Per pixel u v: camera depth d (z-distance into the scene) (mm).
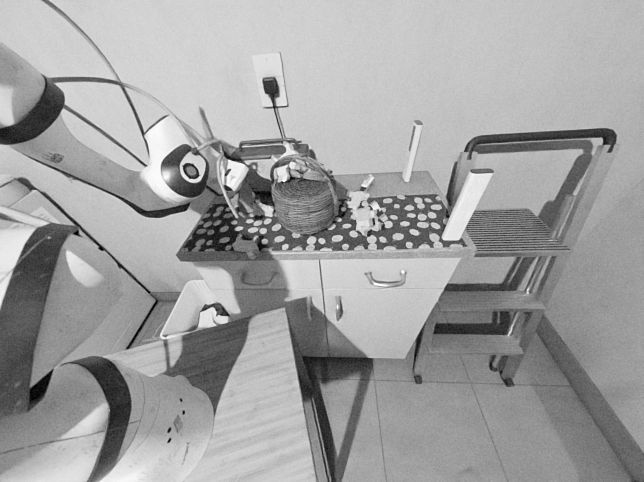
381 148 756
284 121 711
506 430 944
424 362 1025
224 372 455
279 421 392
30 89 281
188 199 455
